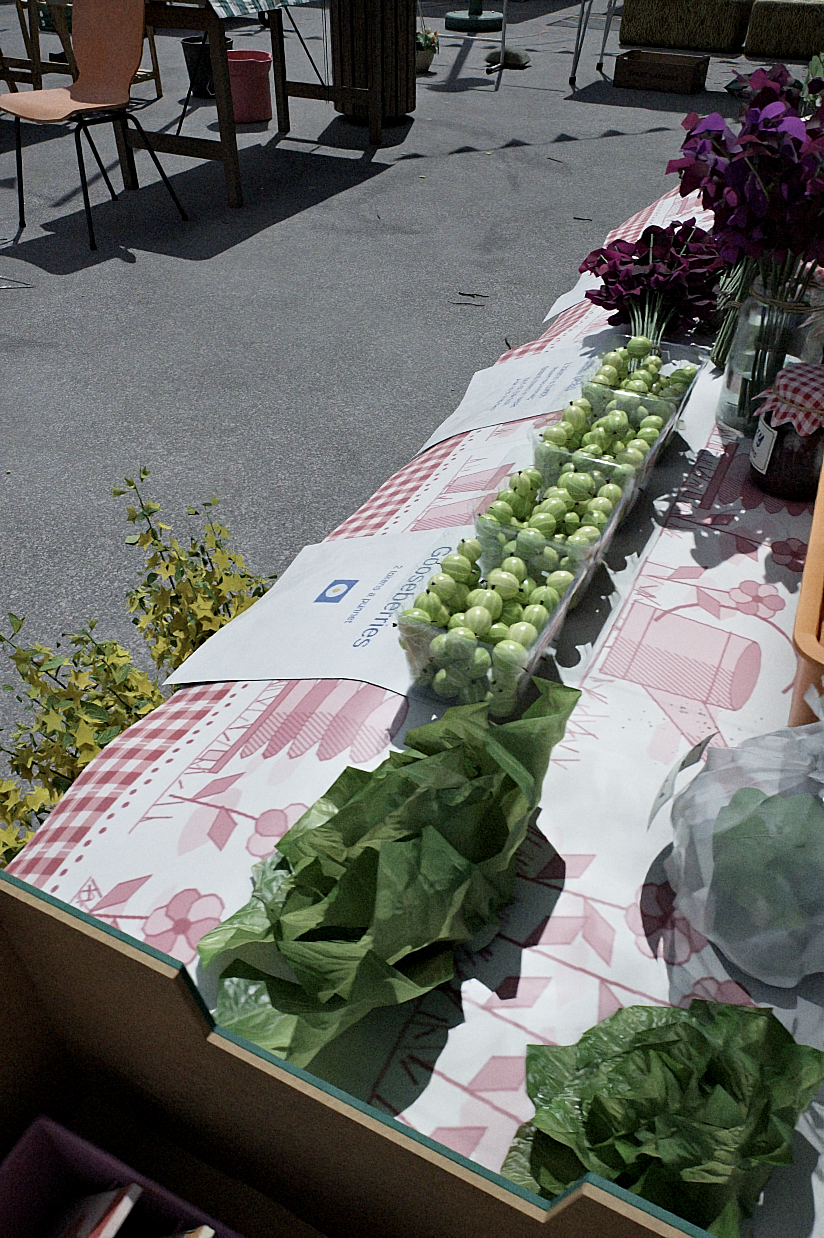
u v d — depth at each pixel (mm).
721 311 1076
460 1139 400
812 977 460
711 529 766
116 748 666
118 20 3287
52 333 2777
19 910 303
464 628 563
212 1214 372
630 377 883
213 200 3853
